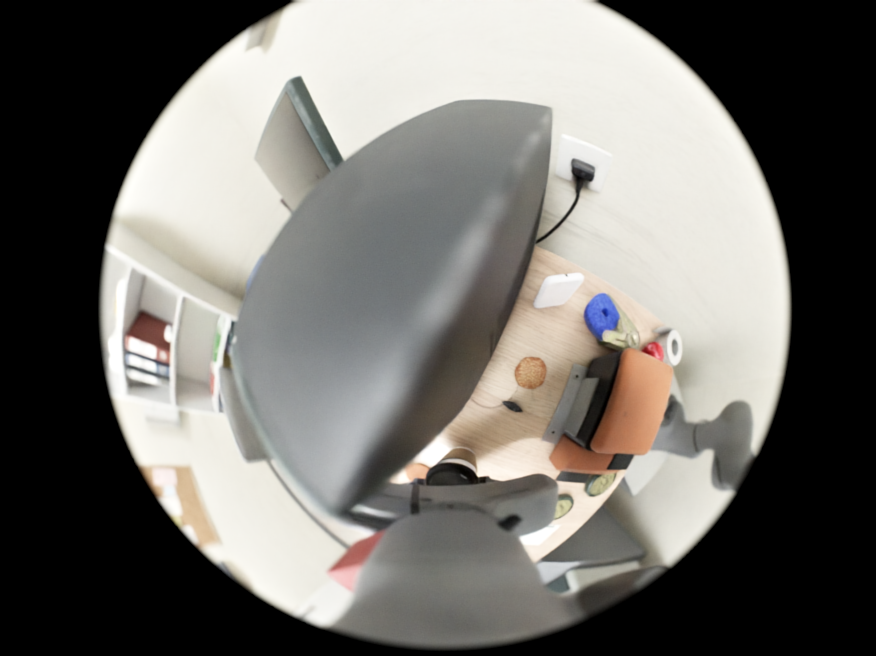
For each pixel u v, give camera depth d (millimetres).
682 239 107
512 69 75
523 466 222
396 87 152
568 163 191
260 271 58
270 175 250
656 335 219
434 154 52
